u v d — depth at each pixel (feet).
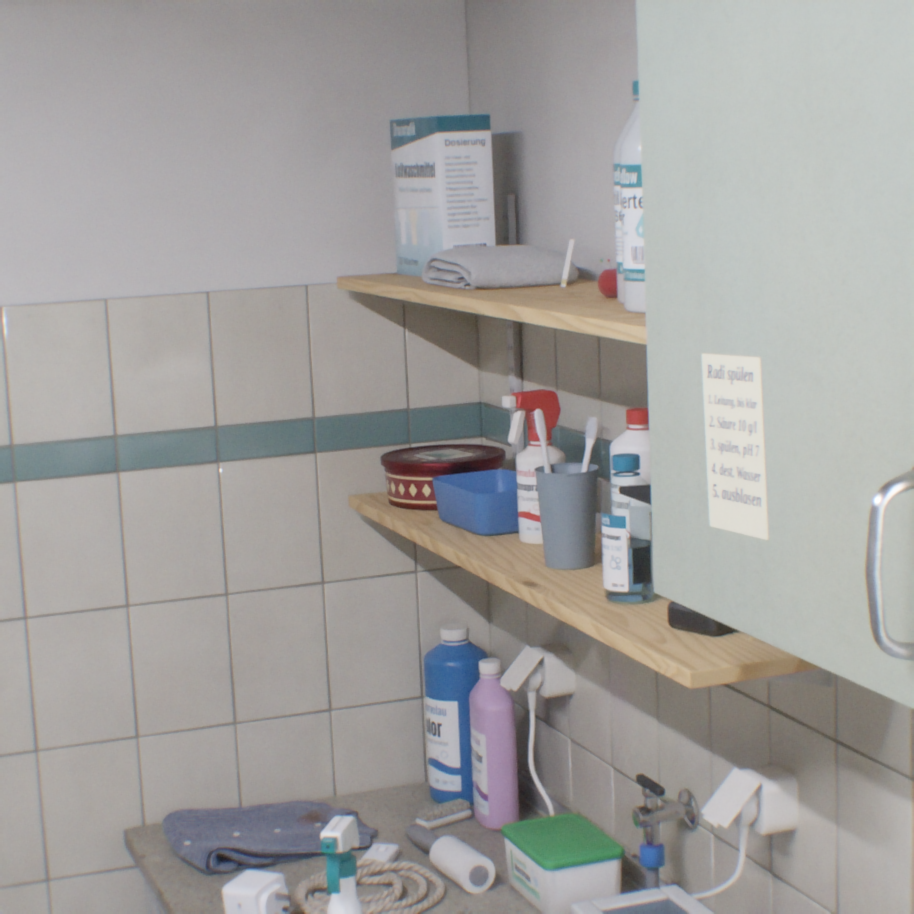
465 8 10.016
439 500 9.086
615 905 7.537
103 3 9.396
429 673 9.978
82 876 9.914
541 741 9.936
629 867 8.904
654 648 6.710
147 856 9.498
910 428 4.613
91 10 9.381
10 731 9.689
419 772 10.466
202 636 9.960
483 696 9.597
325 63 9.805
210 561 9.922
